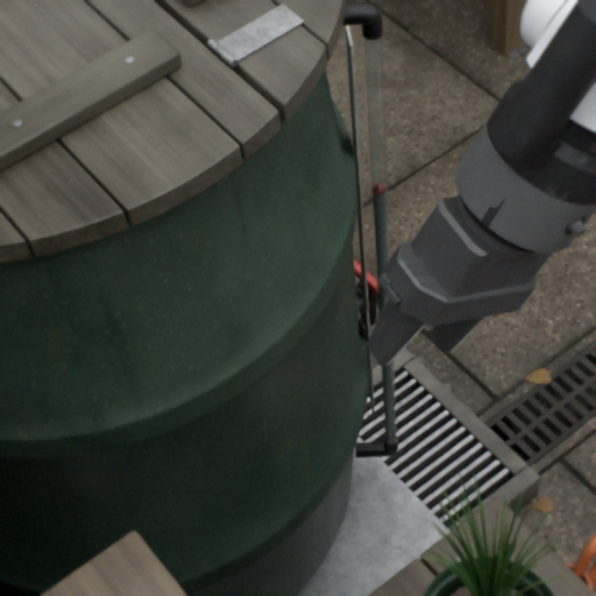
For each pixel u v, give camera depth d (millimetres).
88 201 962
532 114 762
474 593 1047
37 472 1208
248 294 1145
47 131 990
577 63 738
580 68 740
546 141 774
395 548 1662
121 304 1066
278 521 1412
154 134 998
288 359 1245
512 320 2424
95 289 1046
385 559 1654
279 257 1157
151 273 1058
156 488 1255
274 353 1199
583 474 2222
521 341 2394
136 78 1015
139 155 986
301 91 1022
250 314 1161
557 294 2450
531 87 759
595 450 2247
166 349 1122
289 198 1138
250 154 1000
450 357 2393
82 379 1114
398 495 1707
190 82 1029
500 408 2313
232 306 1138
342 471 1483
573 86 747
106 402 1141
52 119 994
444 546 1260
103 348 1094
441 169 2661
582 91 752
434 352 2395
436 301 858
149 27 1071
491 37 2841
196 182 974
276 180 1109
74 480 1219
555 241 834
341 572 1649
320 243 1222
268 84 1020
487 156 822
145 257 1044
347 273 1335
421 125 2739
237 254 1107
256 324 1175
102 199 962
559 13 779
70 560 1343
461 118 2741
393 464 2196
